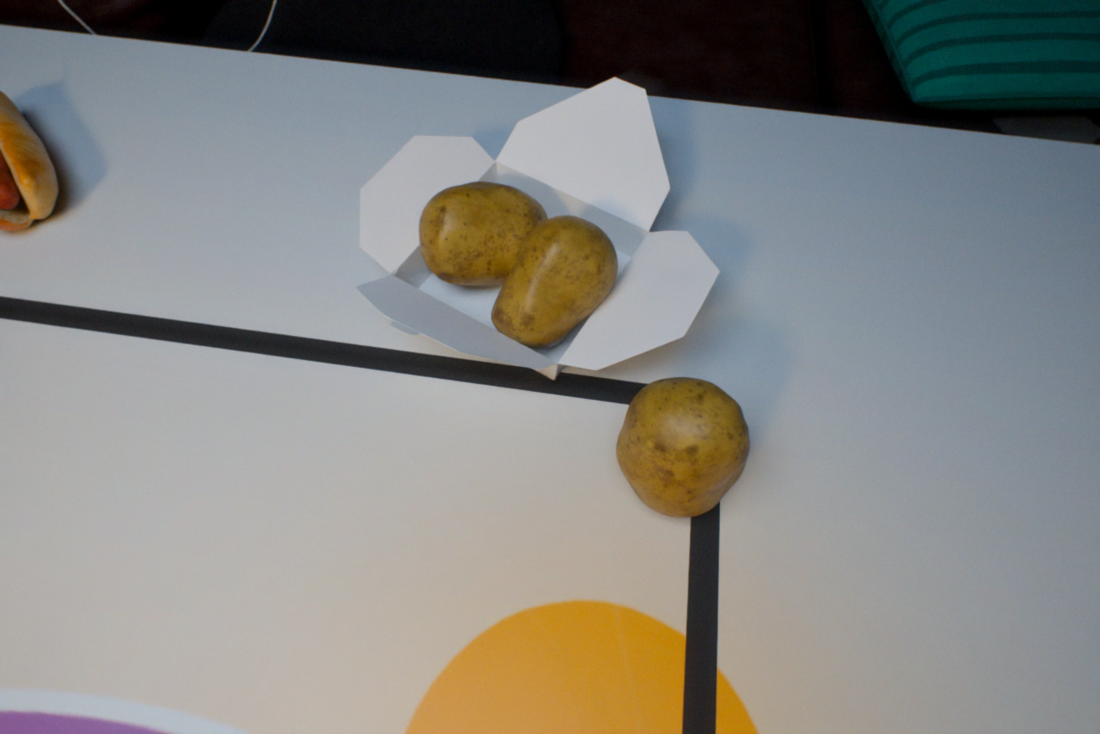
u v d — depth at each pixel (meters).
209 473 0.425
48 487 0.419
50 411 0.445
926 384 0.467
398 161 0.486
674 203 0.549
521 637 0.379
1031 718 0.363
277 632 0.378
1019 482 0.432
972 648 0.380
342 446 0.436
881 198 0.557
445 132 0.587
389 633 0.379
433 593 0.390
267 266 0.509
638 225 0.491
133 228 0.526
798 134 0.594
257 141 0.577
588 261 0.420
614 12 1.097
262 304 0.491
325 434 0.440
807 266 0.519
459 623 0.382
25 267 0.504
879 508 0.421
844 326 0.491
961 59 0.901
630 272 0.465
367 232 0.465
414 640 0.377
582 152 0.508
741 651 0.377
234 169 0.560
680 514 0.382
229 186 0.550
